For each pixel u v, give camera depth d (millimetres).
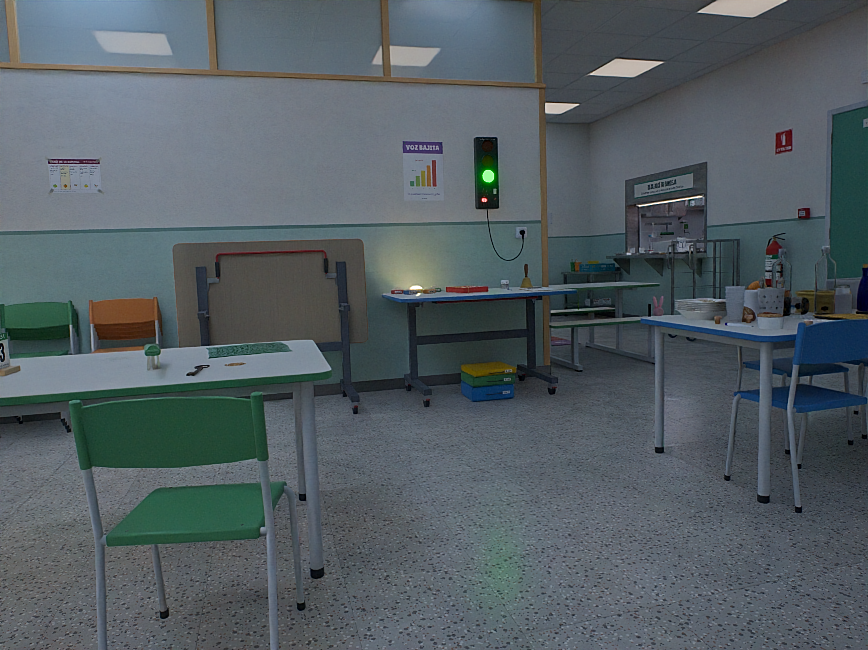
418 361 4663
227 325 4004
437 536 2153
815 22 5470
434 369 4702
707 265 7147
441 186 4593
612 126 8879
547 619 1638
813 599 1680
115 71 3952
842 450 2891
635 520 2224
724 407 3757
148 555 2078
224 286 3987
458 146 4603
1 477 2917
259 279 4042
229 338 4012
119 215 4041
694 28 5530
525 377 4894
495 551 2029
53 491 2711
